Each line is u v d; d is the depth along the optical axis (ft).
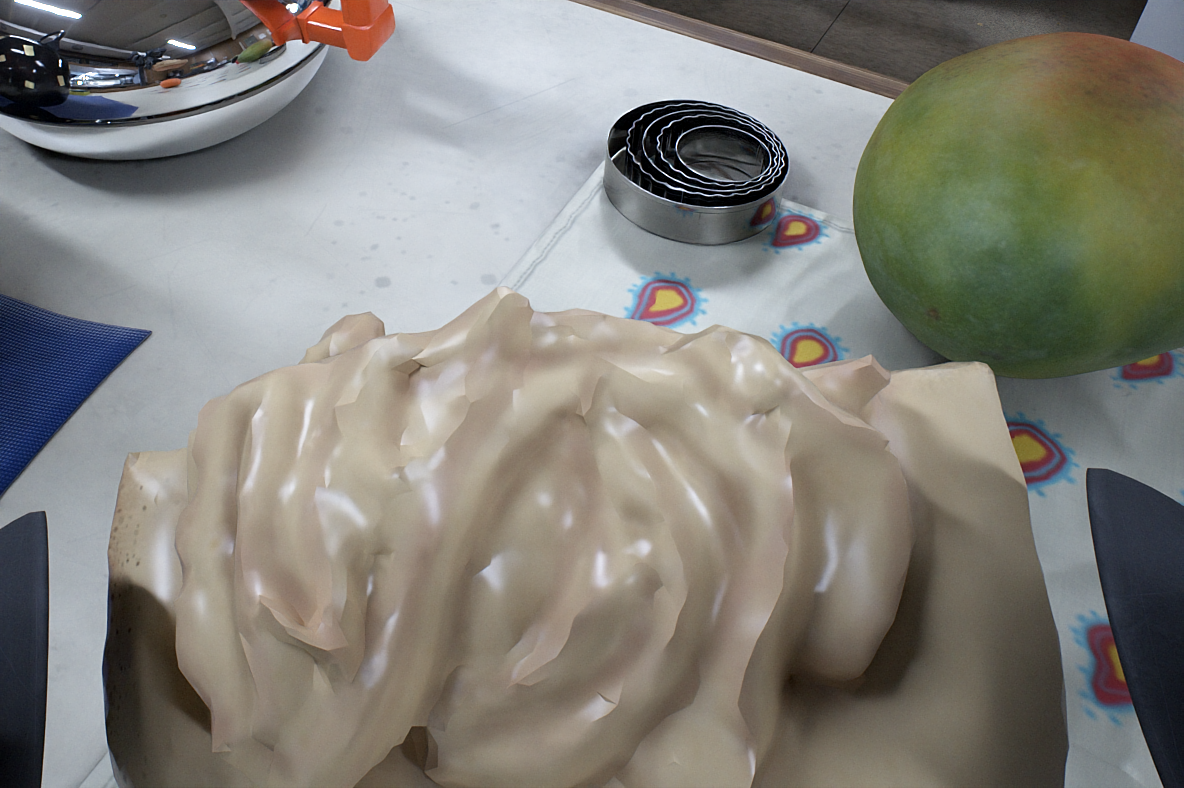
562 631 0.389
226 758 0.365
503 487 0.398
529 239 1.537
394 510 0.379
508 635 0.390
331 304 1.430
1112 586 0.332
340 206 1.601
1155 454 1.229
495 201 1.609
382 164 1.687
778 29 6.883
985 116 1.184
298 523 0.374
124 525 0.464
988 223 1.118
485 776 0.381
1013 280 1.099
